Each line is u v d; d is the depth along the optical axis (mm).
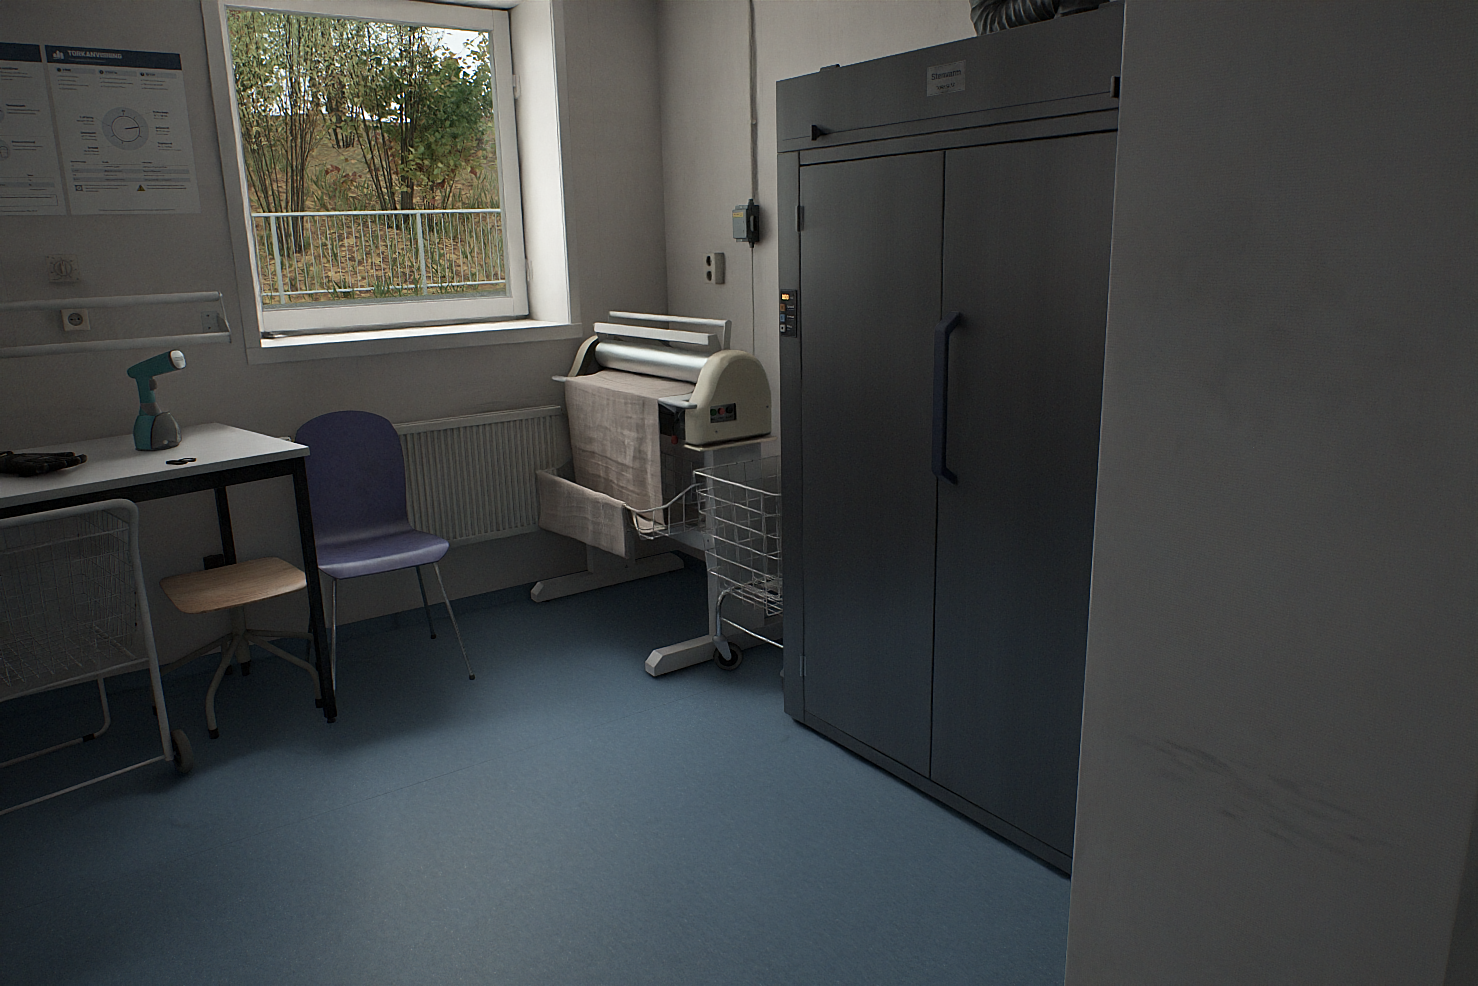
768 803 2608
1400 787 1037
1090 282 1970
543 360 4035
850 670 2767
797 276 2690
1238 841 1197
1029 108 2020
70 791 2737
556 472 4041
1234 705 1175
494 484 3903
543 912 2199
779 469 3857
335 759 2884
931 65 2207
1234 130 1072
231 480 2787
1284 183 1039
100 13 3002
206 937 2138
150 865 2396
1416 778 1023
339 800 2668
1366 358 1002
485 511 3899
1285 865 1153
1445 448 957
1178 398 1174
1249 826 1183
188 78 3163
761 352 3835
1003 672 2313
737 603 3513
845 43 3219
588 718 3101
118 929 2167
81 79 3001
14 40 2895
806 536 2835
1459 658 974
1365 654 1046
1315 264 1027
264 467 2848
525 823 2543
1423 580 990
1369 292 990
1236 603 1154
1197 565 1187
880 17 3080
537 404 4054
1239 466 1126
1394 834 1049
